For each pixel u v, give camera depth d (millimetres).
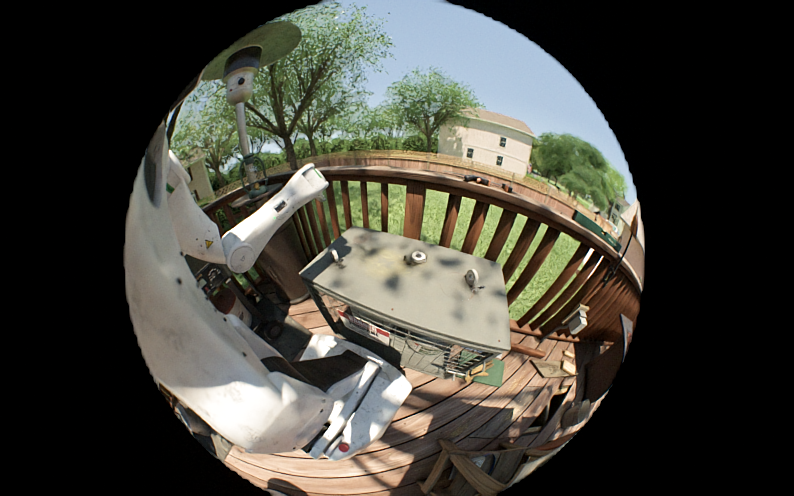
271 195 1220
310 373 286
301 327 1069
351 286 564
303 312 1182
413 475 285
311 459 333
